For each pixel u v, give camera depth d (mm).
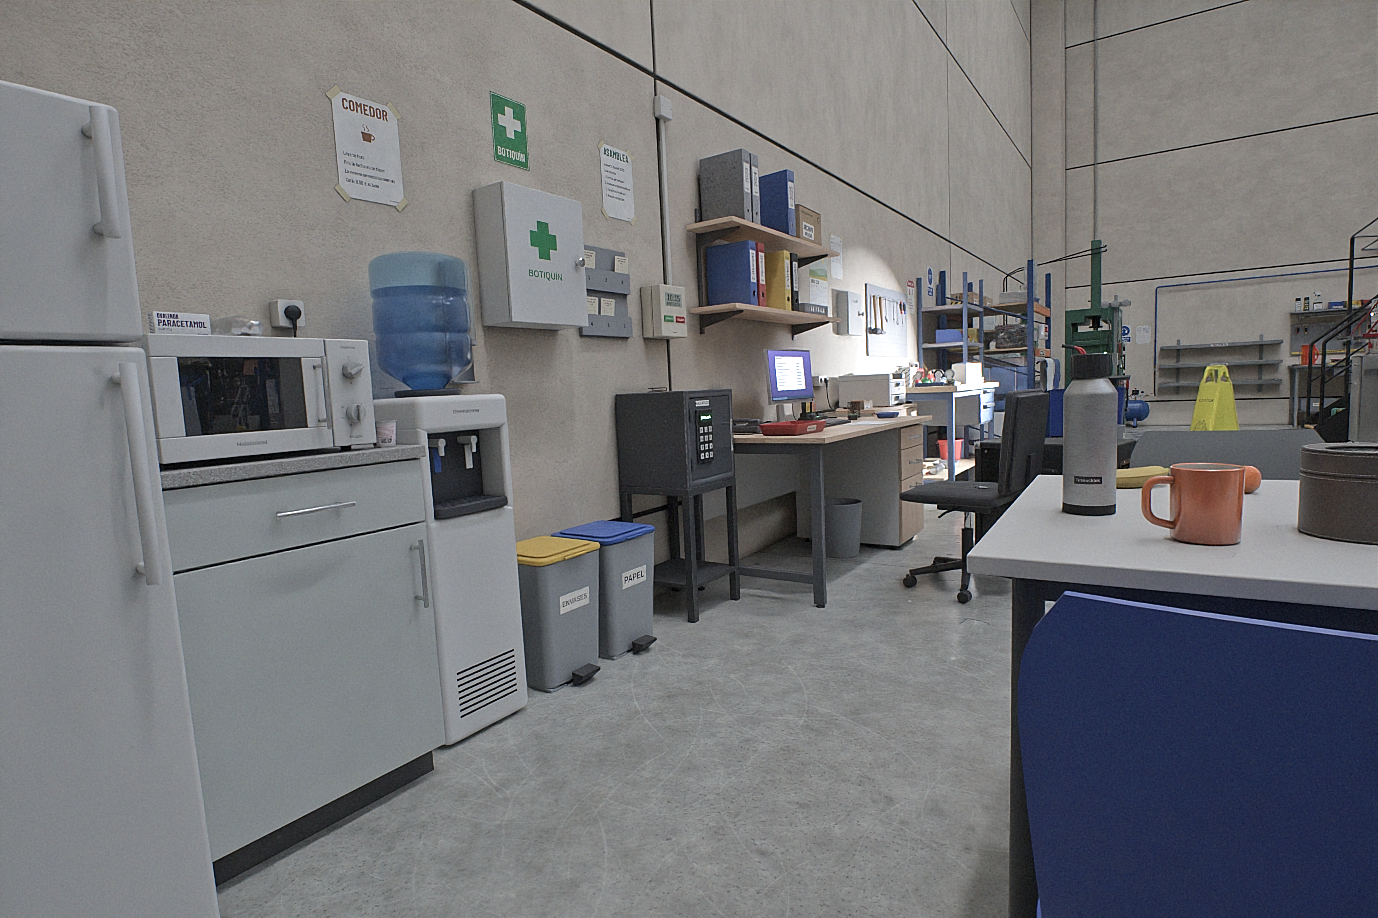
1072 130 11828
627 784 1739
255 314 1836
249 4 1801
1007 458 2878
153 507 1072
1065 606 517
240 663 1407
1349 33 9749
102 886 1068
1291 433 1663
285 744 1482
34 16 1452
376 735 1657
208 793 1361
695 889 1358
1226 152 10698
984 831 1487
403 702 1715
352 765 1608
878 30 5630
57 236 1011
